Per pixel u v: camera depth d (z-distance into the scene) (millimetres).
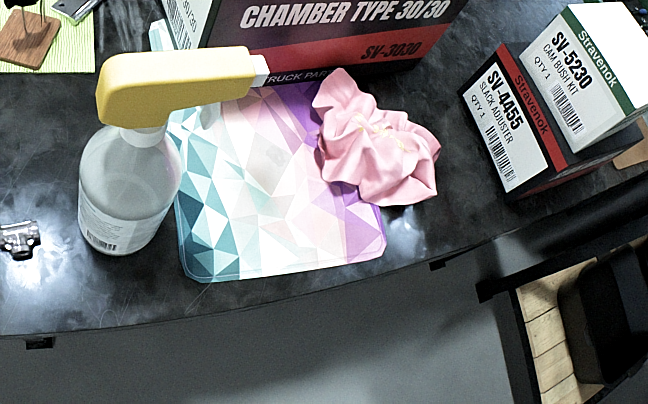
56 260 485
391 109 564
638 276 834
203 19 498
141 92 268
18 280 474
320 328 1244
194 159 540
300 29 490
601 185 456
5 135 569
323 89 554
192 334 1278
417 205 486
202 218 501
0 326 448
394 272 522
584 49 337
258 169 528
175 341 1270
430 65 603
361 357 1173
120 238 419
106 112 284
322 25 487
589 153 362
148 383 1207
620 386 840
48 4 677
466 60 606
